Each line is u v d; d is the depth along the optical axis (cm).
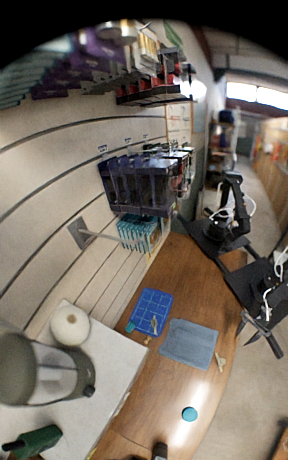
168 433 35.1
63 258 32.0
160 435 34.8
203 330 61.3
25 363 10.1
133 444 32.4
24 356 10.5
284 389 80.9
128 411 42.6
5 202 16.0
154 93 21.1
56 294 32.4
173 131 65.7
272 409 72.1
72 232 32.0
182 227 157.6
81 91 16.0
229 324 61.7
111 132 30.1
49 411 17.0
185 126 78.9
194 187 163.1
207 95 112.6
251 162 573.7
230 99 456.4
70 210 29.7
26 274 23.6
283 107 326.4
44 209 23.7
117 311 66.4
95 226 39.1
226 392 97.6
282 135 185.9
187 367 52.8
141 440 33.6
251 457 43.7
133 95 22.8
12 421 13.0
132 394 47.4
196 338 58.8
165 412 41.4
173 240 101.1
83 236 35.4
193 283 78.5
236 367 111.1
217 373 48.9
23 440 7.1
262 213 262.0
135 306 73.6
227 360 51.6
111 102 24.4
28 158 16.4
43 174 20.5
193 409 29.3
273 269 55.1
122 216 49.1
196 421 37.1
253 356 113.6
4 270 18.9
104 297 53.4
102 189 36.5
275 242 205.9
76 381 17.5
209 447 63.9
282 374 91.9
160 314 69.6
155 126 46.1
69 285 36.0
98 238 41.8
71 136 21.5
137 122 36.5
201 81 79.0
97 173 32.7
